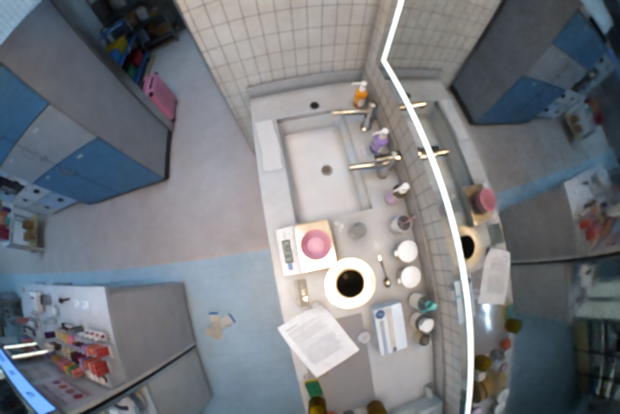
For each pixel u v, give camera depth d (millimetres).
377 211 880
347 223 873
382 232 857
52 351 555
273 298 1646
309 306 798
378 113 946
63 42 522
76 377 491
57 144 833
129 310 966
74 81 719
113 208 1907
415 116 615
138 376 787
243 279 1692
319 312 782
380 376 701
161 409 796
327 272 828
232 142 2007
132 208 1893
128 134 1349
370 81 953
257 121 1012
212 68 806
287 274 813
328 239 762
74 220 1903
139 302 1081
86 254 1782
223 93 979
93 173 1328
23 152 658
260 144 972
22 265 1749
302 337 766
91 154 1109
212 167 1952
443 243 650
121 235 1825
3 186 803
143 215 1867
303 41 775
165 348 1150
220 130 2051
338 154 1104
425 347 720
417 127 623
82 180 1345
